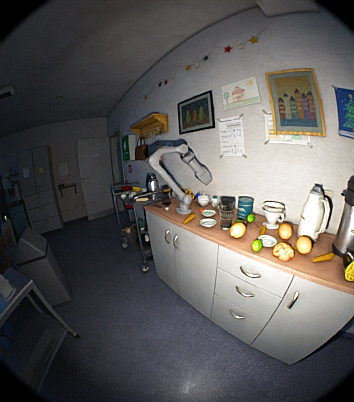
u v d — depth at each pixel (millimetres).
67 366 385
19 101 932
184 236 940
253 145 895
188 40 922
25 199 2038
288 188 779
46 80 918
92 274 1568
